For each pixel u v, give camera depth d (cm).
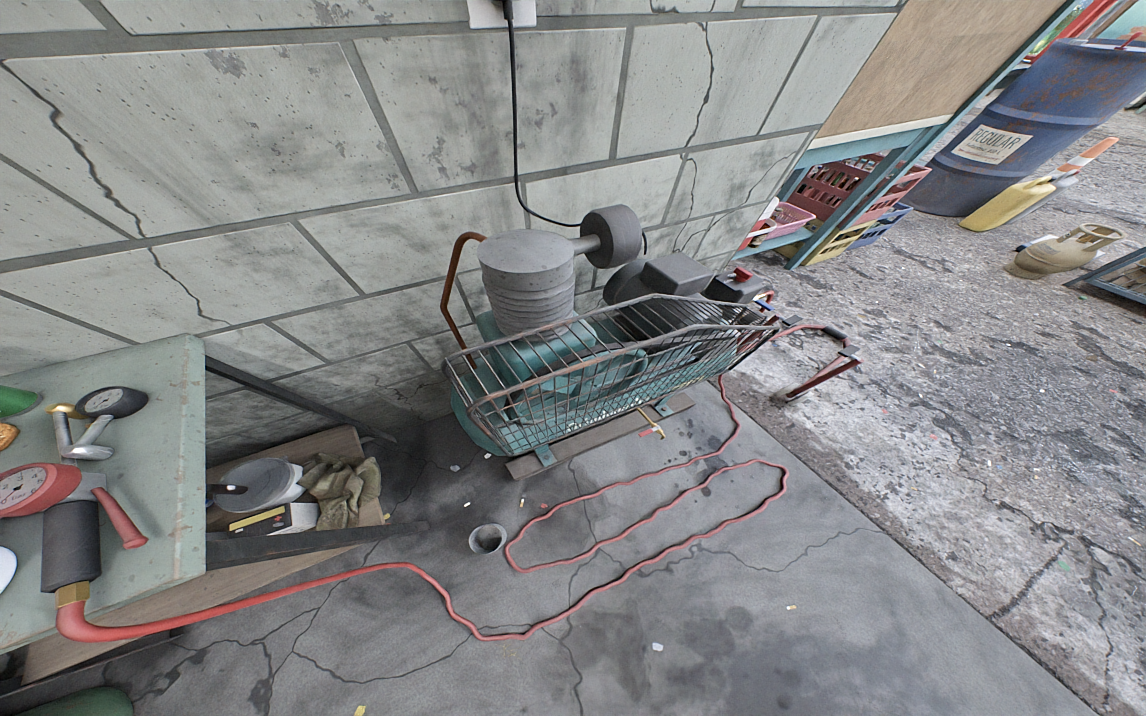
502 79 38.6
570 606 85.3
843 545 94.8
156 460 37.5
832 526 97.9
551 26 36.3
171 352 47.6
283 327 57.1
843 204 142.0
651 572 90.2
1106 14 151.3
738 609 85.2
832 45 52.0
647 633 82.0
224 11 27.0
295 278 50.1
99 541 31.8
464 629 82.2
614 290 65.9
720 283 68.1
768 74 52.0
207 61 28.9
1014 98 170.8
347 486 76.8
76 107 28.3
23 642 28.5
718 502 102.0
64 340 44.5
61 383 44.0
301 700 74.2
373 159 40.5
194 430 41.3
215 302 48.3
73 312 42.0
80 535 30.8
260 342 57.8
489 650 79.8
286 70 31.2
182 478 36.4
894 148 120.1
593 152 51.6
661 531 96.7
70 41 25.5
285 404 76.6
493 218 54.8
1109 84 150.9
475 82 37.9
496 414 63.7
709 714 73.3
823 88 58.8
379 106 36.4
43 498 30.2
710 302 46.8
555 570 90.3
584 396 47.5
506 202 53.2
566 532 96.3
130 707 72.7
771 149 67.3
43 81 26.5
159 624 31.6
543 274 33.8
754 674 77.5
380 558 91.7
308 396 77.3
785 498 102.9
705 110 53.1
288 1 27.8
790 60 51.4
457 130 41.4
